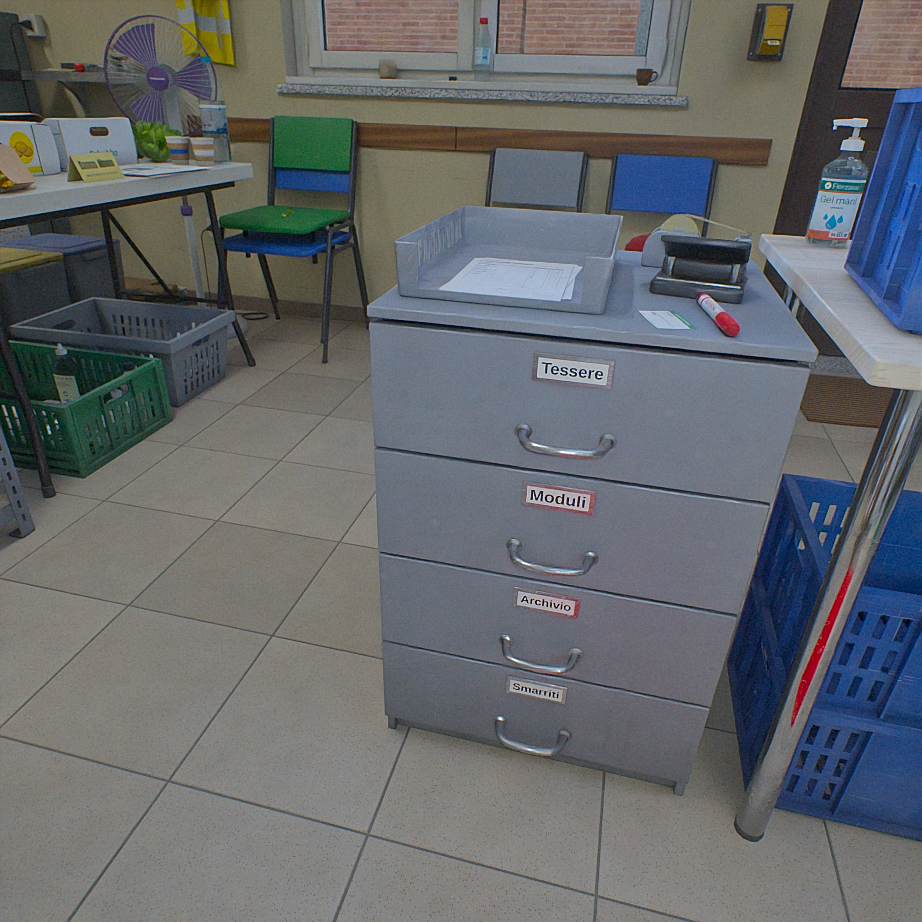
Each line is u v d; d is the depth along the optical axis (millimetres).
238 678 1215
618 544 827
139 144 2222
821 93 2520
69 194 1599
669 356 704
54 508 1691
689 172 2524
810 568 911
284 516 1691
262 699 1174
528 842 961
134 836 951
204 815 982
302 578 1474
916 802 956
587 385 739
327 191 2946
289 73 2787
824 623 777
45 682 1194
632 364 717
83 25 2869
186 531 1619
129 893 883
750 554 789
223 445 2025
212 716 1139
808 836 981
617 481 794
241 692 1187
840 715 902
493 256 1010
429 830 972
